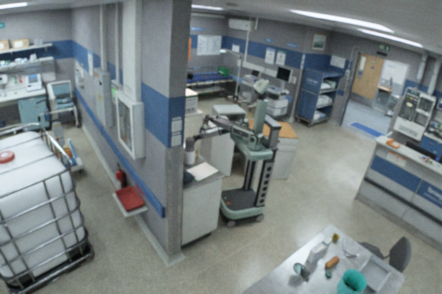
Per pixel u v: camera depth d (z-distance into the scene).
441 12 0.739
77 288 2.206
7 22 4.024
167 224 2.422
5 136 4.629
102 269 2.465
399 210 3.370
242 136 2.836
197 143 5.207
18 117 4.941
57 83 5.244
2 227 1.665
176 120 1.985
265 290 1.559
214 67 8.332
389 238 3.183
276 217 3.489
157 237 2.783
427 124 4.897
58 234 2.135
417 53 4.816
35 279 2.079
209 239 3.040
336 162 5.056
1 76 4.281
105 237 2.858
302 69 6.295
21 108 4.458
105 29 2.801
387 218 3.573
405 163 3.202
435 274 2.546
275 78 6.883
